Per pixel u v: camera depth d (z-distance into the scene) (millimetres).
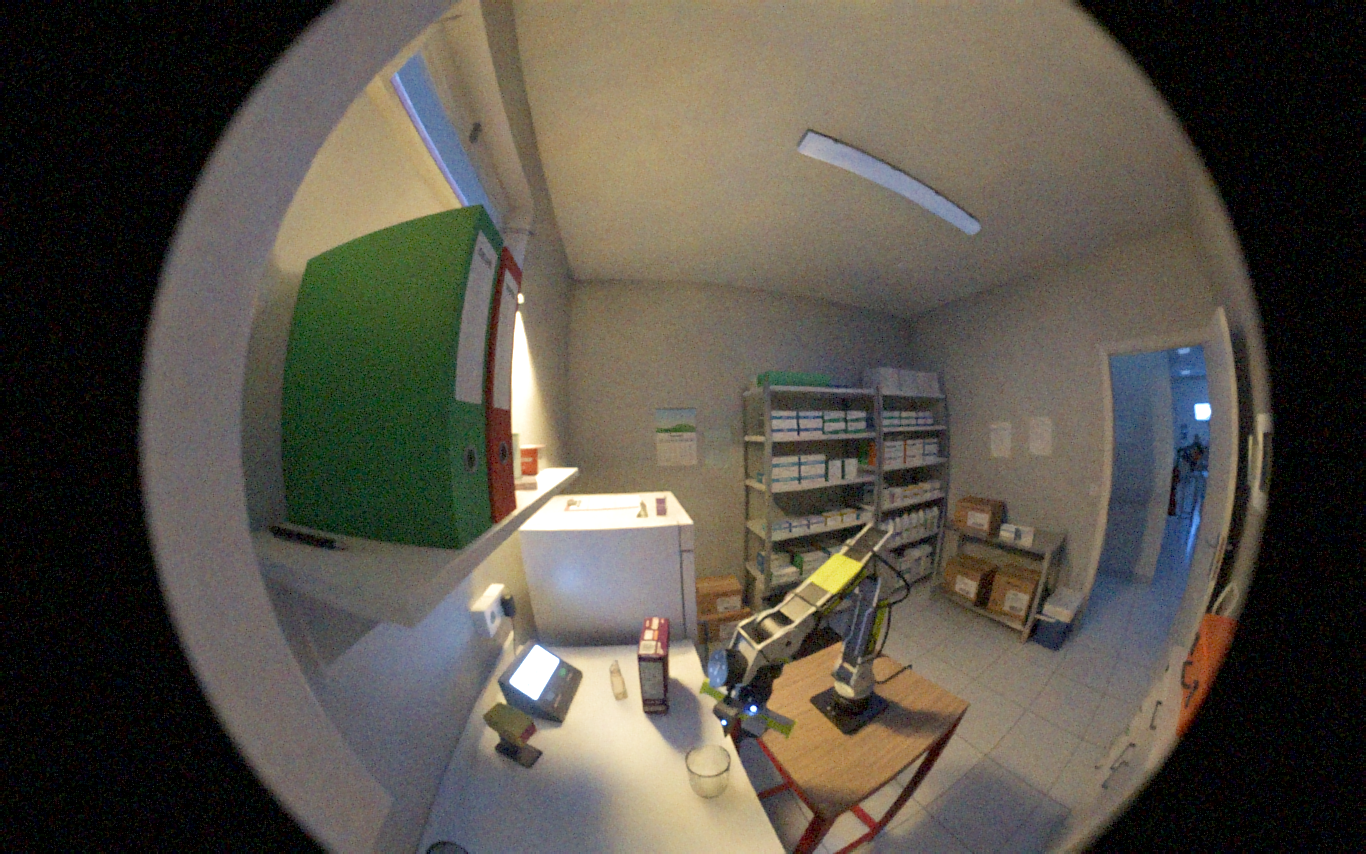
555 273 1582
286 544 102
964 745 682
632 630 946
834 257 1941
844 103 694
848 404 2733
